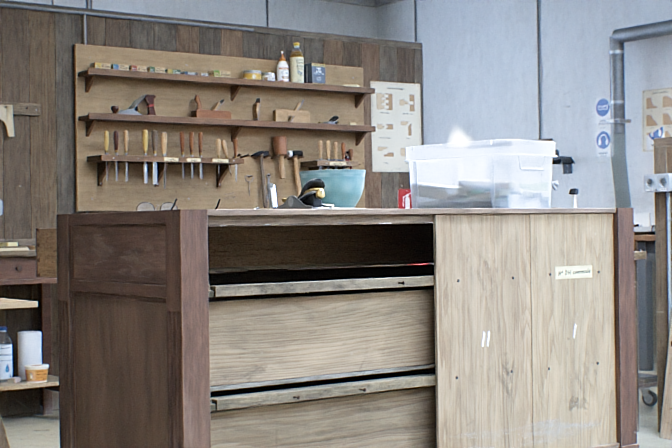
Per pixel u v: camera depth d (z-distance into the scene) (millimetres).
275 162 7124
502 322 2826
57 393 6347
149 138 6635
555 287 2932
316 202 2598
